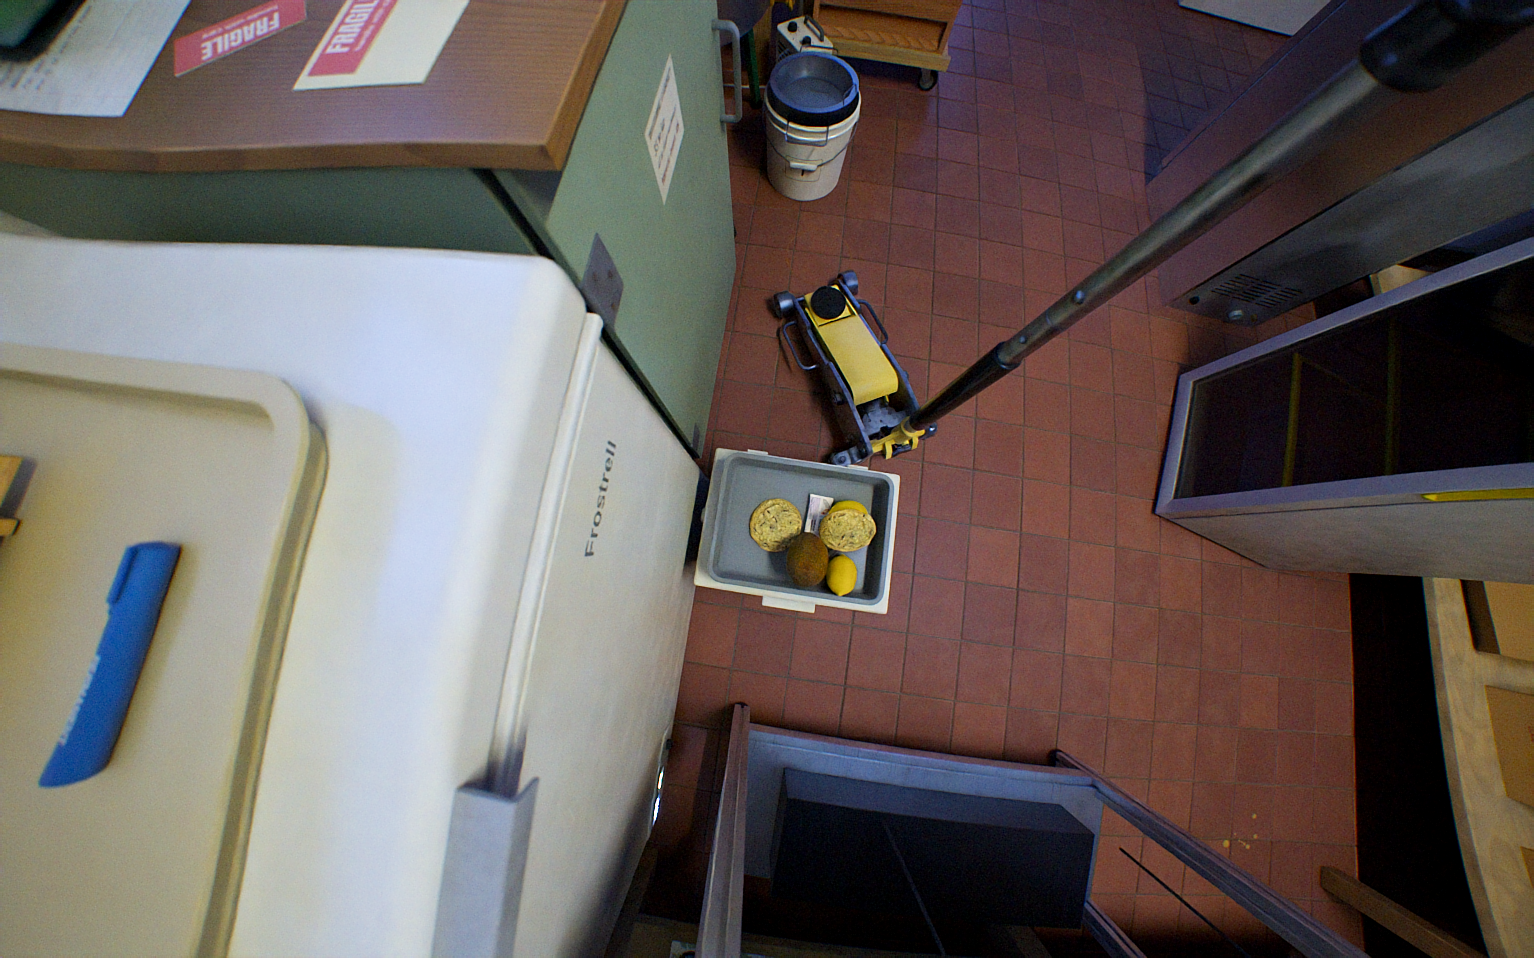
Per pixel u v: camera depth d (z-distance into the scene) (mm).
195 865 125
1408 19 138
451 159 191
